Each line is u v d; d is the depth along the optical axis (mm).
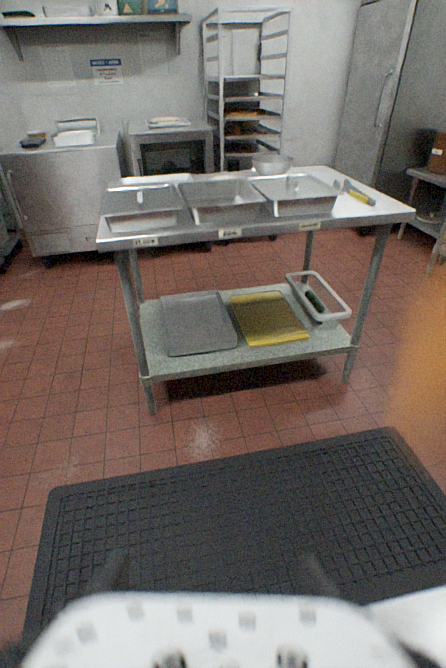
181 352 1616
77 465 1478
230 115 2662
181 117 2975
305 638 94
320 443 1522
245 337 1729
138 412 1702
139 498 1348
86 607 106
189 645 90
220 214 1162
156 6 2505
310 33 2953
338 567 1134
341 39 3017
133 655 86
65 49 2727
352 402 1709
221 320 1781
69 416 1693
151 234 1119
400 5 2376
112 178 2587
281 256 3037
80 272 2916
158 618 101
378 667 86
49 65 2766
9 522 1292
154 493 1360
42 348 2121
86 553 1192
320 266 2867
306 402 1719
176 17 2515
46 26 2630
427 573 1112
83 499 1354
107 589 137
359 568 1136
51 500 1351
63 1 2567
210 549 1192
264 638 93
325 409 1680
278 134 2754
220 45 2359
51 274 2906
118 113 3044
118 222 1116
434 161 2754
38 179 2498
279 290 2036
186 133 2518
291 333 1732
